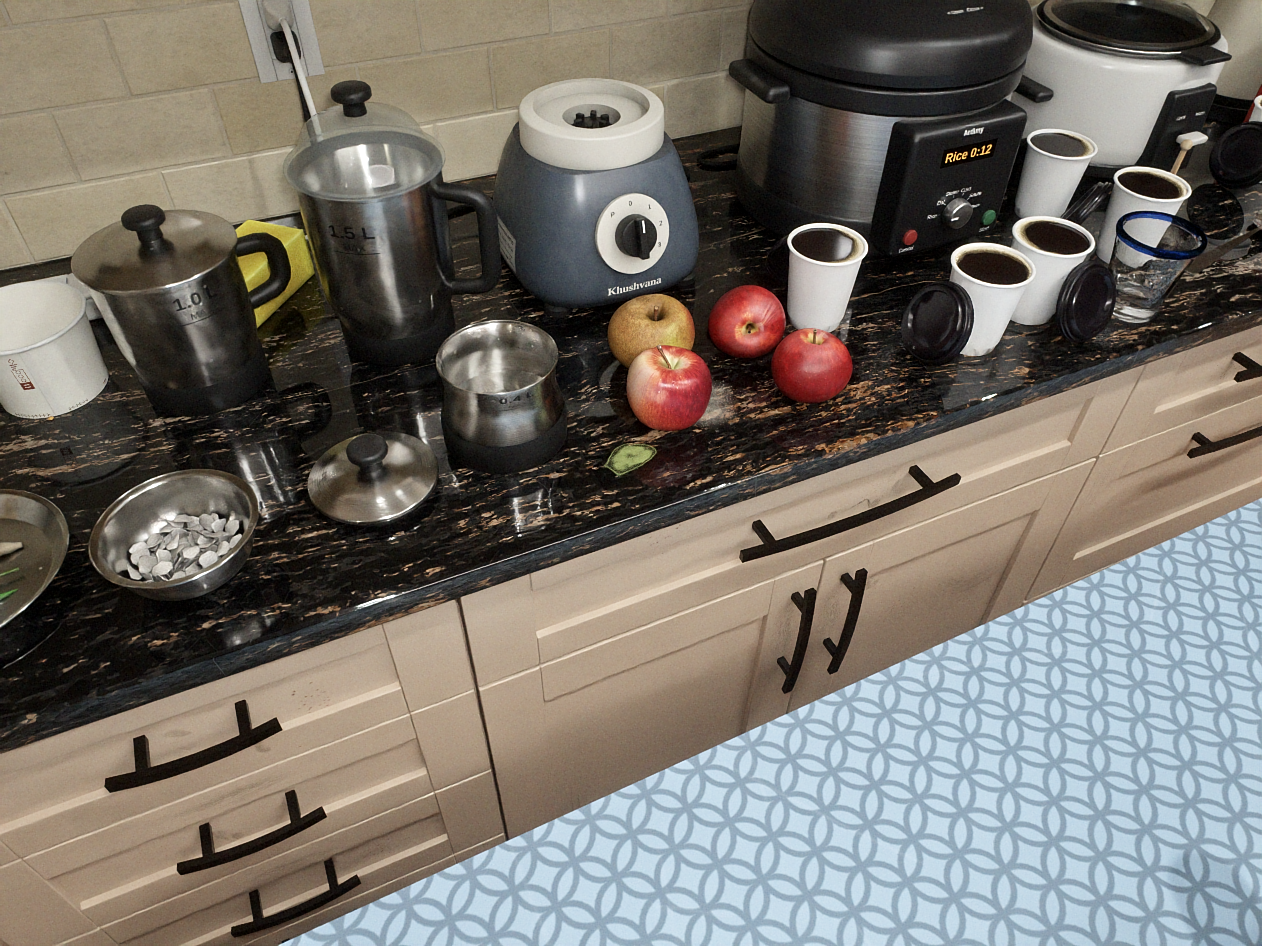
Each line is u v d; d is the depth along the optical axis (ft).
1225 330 3.247
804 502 3.014
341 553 2.394
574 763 3.532
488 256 2.811
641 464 2.647
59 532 2.371
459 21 3.442
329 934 2.243
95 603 2.269
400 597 2.308
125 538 2.296
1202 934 2.268
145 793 2.514
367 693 2.681
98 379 2.830
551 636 2.853
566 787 3.638
